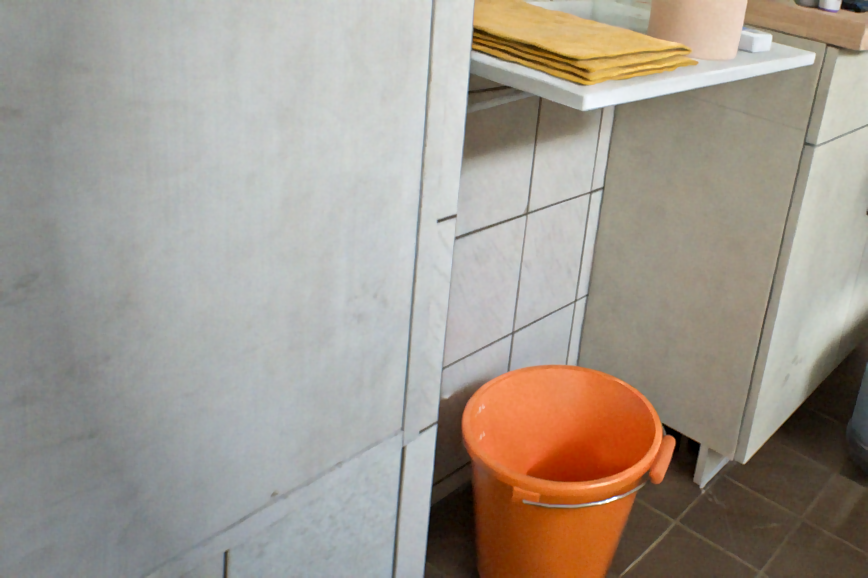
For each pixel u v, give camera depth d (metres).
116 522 0.524
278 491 0.624
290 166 0.543
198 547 0.581
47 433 0.472
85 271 0.458
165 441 0.532
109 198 0.456
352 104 0.569
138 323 0.492
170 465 0.541
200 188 0.497
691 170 1.306
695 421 1.403
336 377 0.636
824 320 1.523
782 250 1.251
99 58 0.430
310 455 0.640
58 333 0.458
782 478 1.485
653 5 0.931
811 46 1.160
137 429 0.514
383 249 0.635
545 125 1.222
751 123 1.233
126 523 0.530
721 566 1.270
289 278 0.571
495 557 1.120
